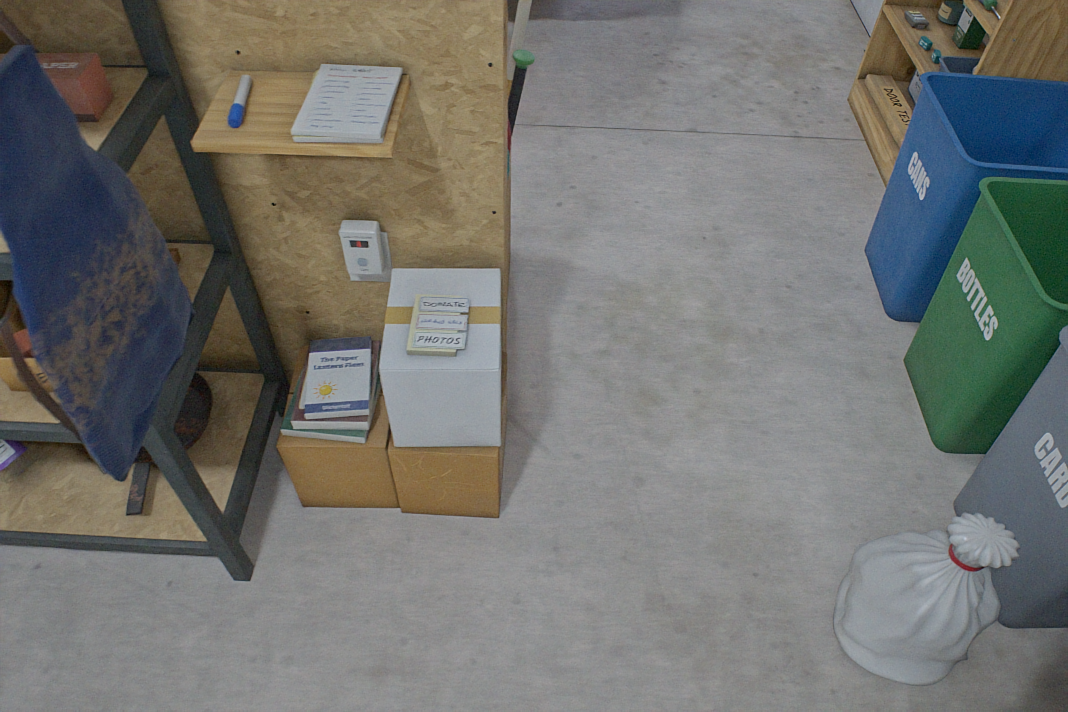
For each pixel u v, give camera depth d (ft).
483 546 5.473
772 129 8.890
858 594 4.843
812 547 5.523
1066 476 4.418
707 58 9.885
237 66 3.968
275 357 5.628
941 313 5.964
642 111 9.051
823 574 5.391
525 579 5.322
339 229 4.820
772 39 10.265
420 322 4.515
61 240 2.730
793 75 9.682
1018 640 5.102
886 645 4.680
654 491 5.792
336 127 3.558
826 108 9.215
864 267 7.429
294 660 4.923
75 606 5.099
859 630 4.774
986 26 6.374
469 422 4.781
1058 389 4.490
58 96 2.646
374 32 3.809
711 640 5.076
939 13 8.112
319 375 5.078
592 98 9.202
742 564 5.429
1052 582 4.576
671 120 8.947
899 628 4.509
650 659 4.988
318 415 4.908
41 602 5.107
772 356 6.673
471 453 4.969
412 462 5.062
